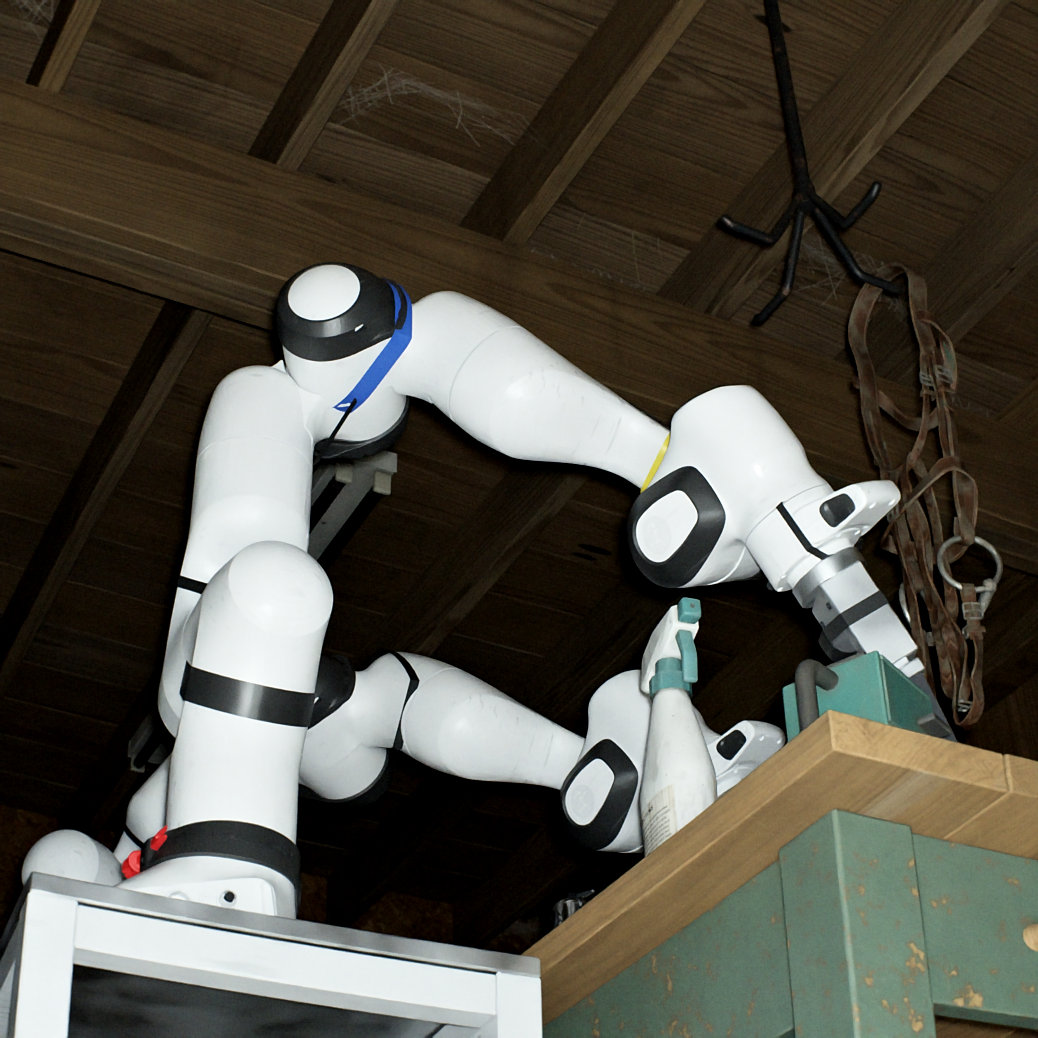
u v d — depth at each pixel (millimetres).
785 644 4354
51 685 4605
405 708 2093
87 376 3687
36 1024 1234
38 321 3554
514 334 1800
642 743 1896
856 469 3286
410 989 1367
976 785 1248
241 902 1487
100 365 3662
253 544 1625
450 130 3203
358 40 2805
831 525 1579
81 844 2044
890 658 1561
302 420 1811
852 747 1210
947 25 2834
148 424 3520
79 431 3822
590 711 1957
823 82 3127
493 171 3283
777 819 1276
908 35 2933
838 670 1418
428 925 5552
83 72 3066
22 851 5058
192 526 1741
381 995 1355
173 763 1599
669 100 3158
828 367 3391
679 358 3208
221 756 1570
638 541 1683
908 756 1229
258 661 1592
